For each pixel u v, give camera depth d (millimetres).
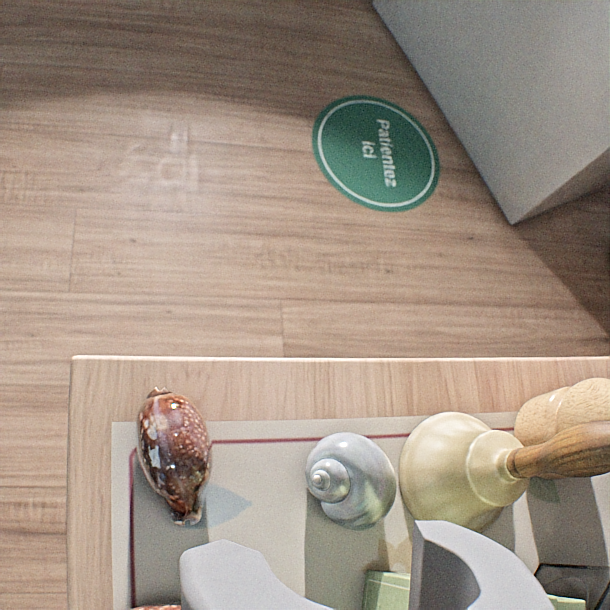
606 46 1055
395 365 392
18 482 983
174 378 349
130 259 1177
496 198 1493
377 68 1540
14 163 1173
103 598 298
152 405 318
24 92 1232
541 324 1410
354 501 326
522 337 1381
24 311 1084
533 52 1217
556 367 429
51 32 1303
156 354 1130
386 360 392
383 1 1576
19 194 1155
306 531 340
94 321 1116
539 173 1336
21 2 1309
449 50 1436
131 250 1184
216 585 153
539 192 1358
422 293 1342
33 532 962
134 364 345
